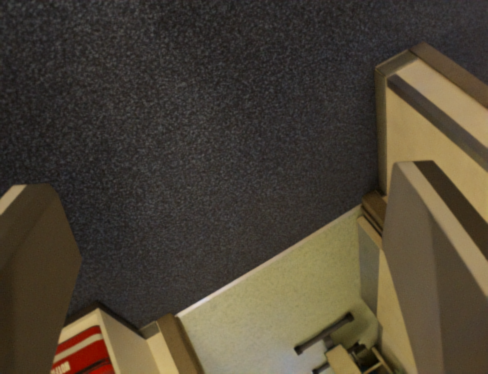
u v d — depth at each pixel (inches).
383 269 88.27
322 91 59.57
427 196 2.53
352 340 150.33
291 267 90.01
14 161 44.87
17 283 2.42
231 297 87.06
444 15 60.06
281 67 53.47
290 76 55.13
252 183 66.04
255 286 88.47
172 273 72.28
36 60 38.86
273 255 83.29
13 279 2.38
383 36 57.57
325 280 102.59
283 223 77.34
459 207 2.39
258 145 61.08
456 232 2.18
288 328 112.92
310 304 108.47
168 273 71.76
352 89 62.05
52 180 48.97
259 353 116.14
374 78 62.17
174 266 71.20
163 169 55.99
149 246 64.93
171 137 53.09
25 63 38.51
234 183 64.17
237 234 73.18
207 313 87.14
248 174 64.24
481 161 49.00
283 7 47.58
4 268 2.30
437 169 2.83
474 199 54.79
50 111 43.16
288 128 61.52
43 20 36.66
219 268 77.74
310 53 53.99
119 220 58.43
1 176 45.24
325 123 64.41
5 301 2.27
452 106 54.01
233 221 70.25
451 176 57.47
